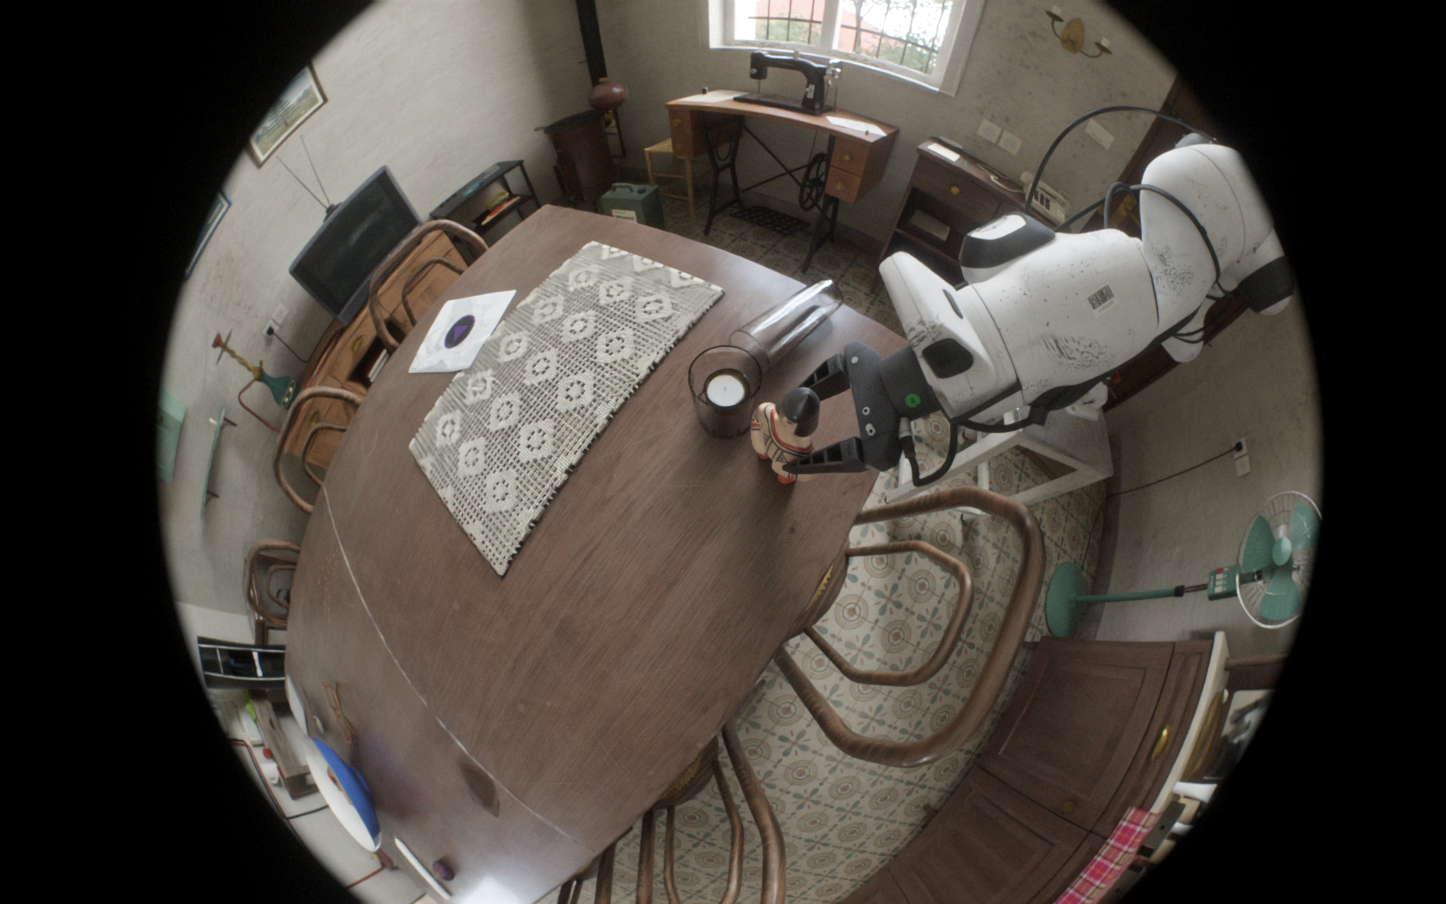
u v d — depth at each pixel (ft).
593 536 1.094
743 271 1.513
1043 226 0.410
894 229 3.494
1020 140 1.826
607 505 1.132
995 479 3.782
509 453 1.178
